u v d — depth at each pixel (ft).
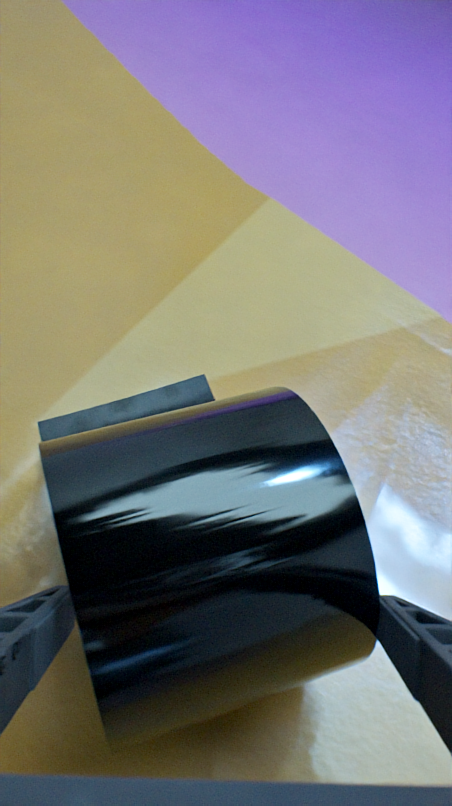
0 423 0.914
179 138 1.333
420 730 0.740
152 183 1.243
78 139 1.299
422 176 1.341
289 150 1.346
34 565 0.805
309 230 1.210
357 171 1.328
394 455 0.948
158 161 1.283
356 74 1.547
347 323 1.087
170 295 1.083
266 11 1.684
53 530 0.833
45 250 1.115
